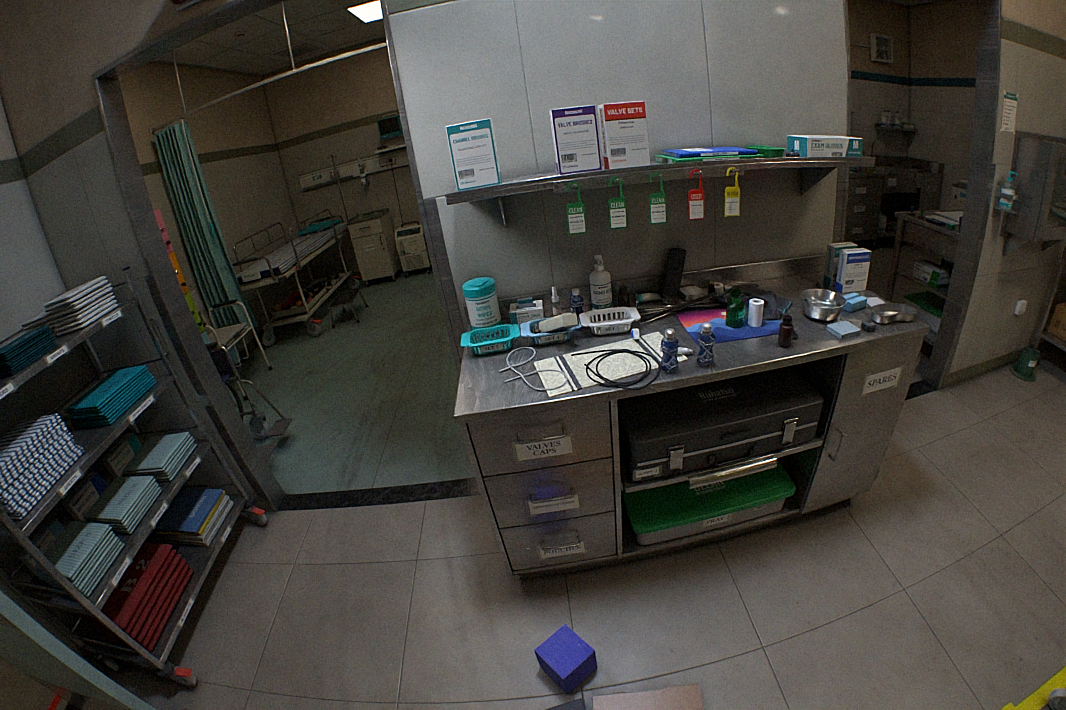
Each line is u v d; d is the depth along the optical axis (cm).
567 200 137.1
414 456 221.9
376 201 507.7
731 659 109.2
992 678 72.1
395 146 456.1
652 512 140.6
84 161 107.6
